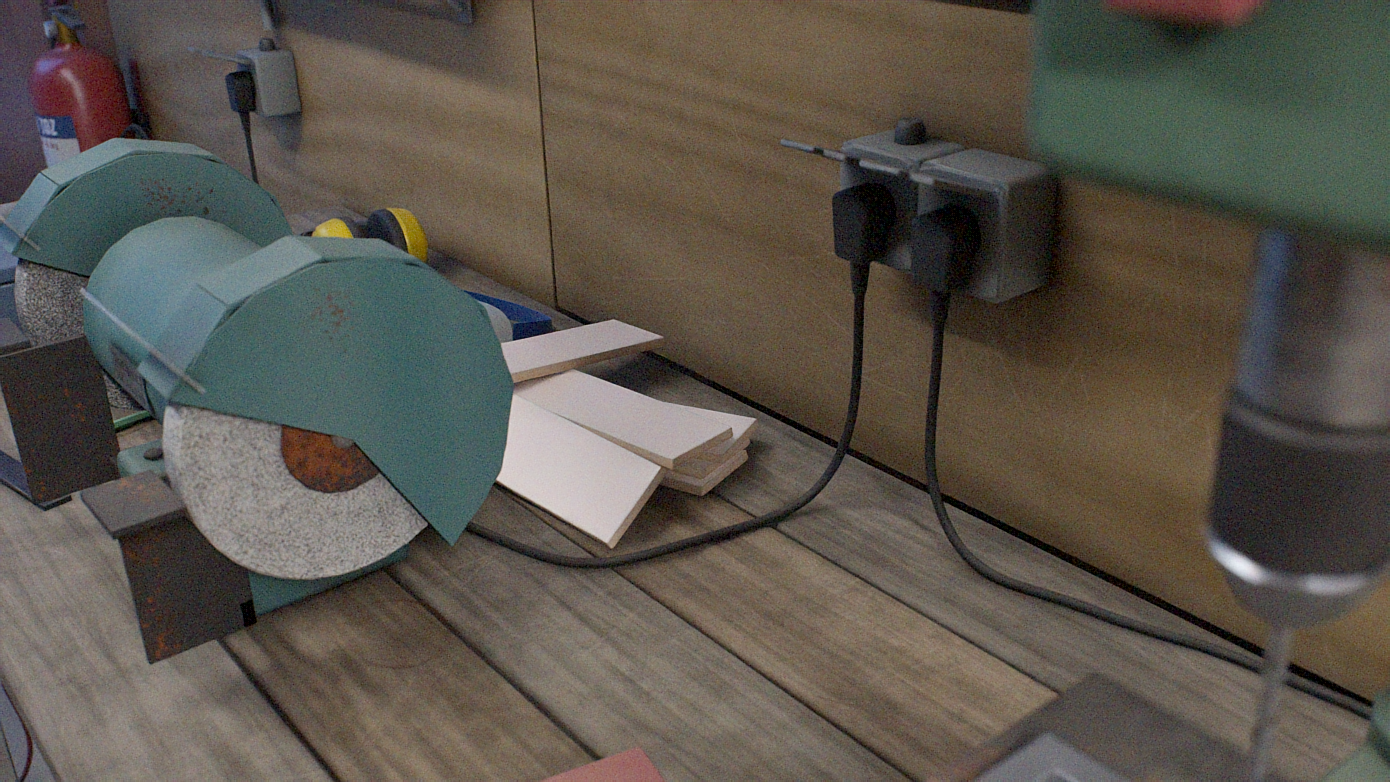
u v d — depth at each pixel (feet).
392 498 2.852
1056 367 3.086
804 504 3.418
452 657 2.930
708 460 3.566
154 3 7.349
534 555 3.269
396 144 5.474
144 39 7.665
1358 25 0.788
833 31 3.342
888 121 3.282
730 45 3.665
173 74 7.438
